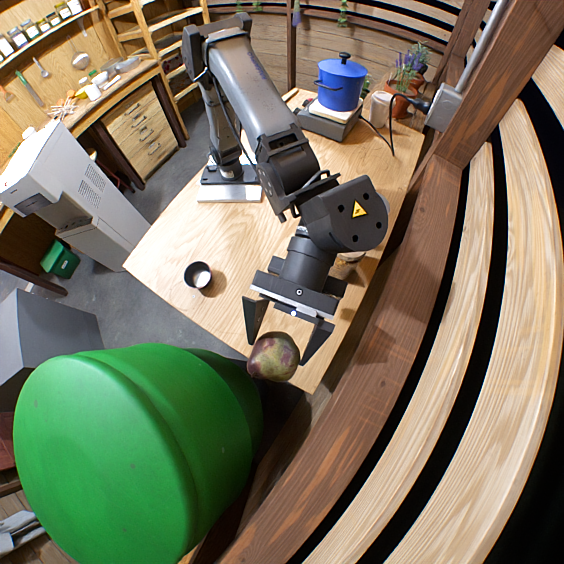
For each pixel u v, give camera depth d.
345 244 0.190
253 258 0.561
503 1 0.130
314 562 0.165
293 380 0.466
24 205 0.627
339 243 0.194
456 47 0.777
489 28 0.181
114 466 0.206
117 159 1.371
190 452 0.266
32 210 0.672
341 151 0.687
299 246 0.261
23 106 0.769
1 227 0.744
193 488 0.230
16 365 0.611
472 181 0.369
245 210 0.610
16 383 0.648
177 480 0.215
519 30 0.142
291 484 0.252
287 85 1.822
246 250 0.569
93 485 0.188
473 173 0.375
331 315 0.247
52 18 0.552
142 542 0.167
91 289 1.443
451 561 0.064
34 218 1.268
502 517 0.065
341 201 0.186
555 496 0.716
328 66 0.513
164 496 0.202
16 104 0.717
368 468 1.041
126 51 1.178
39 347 0.758
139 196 1.721
